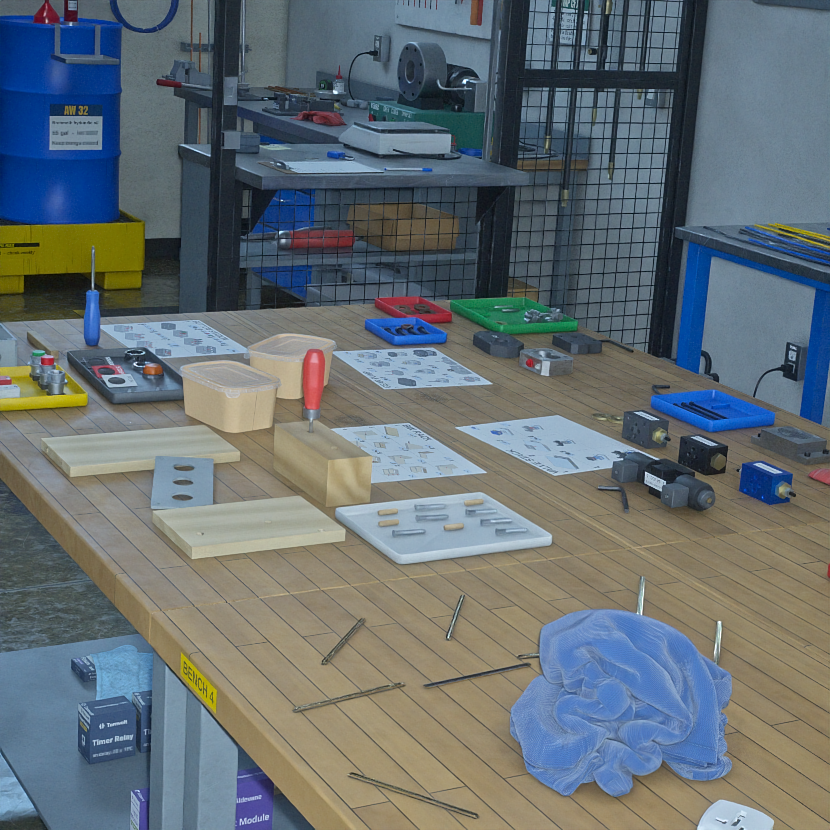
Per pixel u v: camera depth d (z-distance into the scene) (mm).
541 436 2918
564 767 1723
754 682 2004
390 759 1764
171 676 2171
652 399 3130
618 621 1788
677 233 4990
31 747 3216
